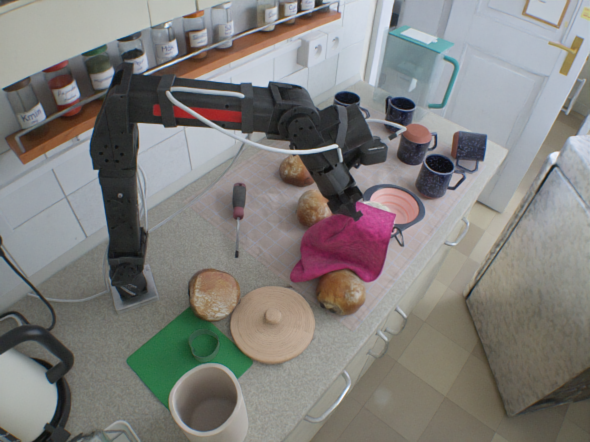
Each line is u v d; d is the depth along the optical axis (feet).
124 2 1.029
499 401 4.954
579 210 3.530
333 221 2.453
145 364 2.212
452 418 4.801
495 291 5.079
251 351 2.274
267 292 2.553
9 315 2.318
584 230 3.470
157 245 2.820
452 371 5.250
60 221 2.459
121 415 2.005
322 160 1.945
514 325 4.642
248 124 1.694
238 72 3.005
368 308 2.565
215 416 2.027
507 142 6.505
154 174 2.940
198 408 2.042
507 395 4.730
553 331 3.915
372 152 2.033
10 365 1.611
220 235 2.918
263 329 2.367
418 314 5.856
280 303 2.499
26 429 1.691
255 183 3.312
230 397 2.050
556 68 5.250
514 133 6.327
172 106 1.541
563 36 4.939
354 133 1.860
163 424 1.996
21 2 0.819
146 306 2.481
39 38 0.896
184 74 2.357
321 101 4.211
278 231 2.971
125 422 1.919
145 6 1.088
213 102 1.587
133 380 2.147
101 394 2.071
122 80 1.472
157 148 2.829
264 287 2.580
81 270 2.628
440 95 6.798
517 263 4.587
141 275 2.416
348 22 3.862
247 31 2.849
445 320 5.801
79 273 2.610
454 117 6.890
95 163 1.600
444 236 3.029
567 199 3.695
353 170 3.494
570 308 3.663
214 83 1.660
